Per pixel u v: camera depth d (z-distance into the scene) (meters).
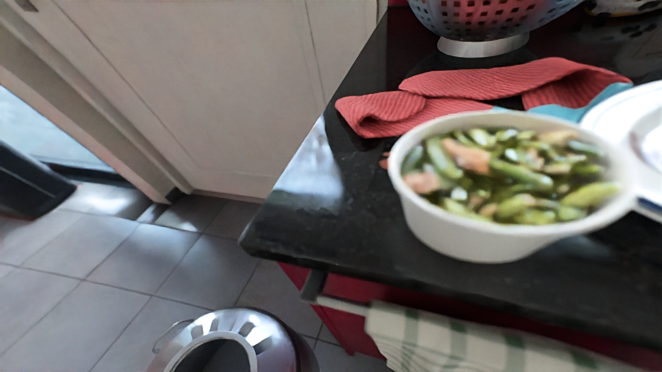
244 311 0.807
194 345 0.728
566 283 0.197
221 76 0.894
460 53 0.421
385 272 0.217
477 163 0.182
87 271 1.339
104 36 0.900
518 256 0.204
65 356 1.105
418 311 0.247
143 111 1.147
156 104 1.090
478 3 0.328
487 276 0.205
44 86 1.034
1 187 1.468
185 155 1.330
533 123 0.214
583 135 0.196
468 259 0.213
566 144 0.198
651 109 0.259
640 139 0.248
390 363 0.467
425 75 0.394
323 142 0.334
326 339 1.007
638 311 0.184
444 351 0.237
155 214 1.526
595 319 0.183
